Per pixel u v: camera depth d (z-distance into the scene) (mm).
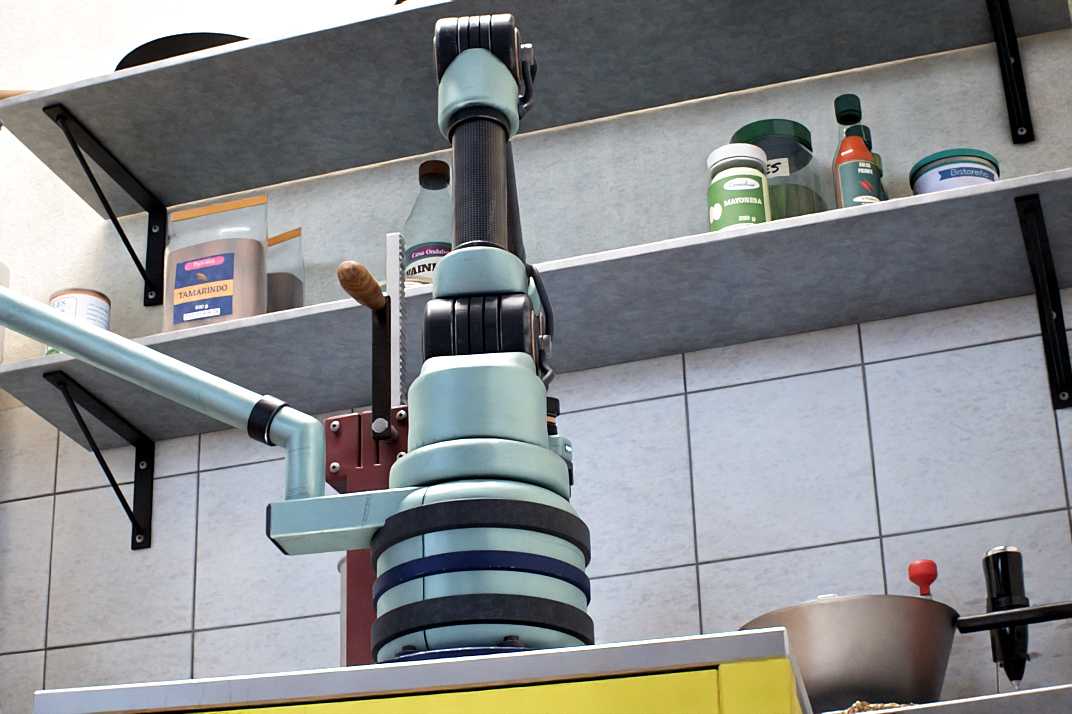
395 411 1883
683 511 2254
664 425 2304
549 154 2504
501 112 1497
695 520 2246
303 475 1309
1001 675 2062
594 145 2487
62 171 2568
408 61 2368
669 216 2413
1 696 2450
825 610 1847
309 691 1064
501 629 1218
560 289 2176
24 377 2340
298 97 2431
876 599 1843
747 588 2193
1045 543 2102
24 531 2536
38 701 1095
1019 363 2191
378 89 2420
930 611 1863
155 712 1081
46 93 2409
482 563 1231
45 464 2566
